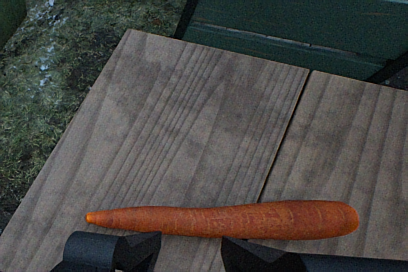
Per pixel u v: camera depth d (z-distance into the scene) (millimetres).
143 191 185
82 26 1289
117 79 222
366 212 154
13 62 1299
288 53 583
